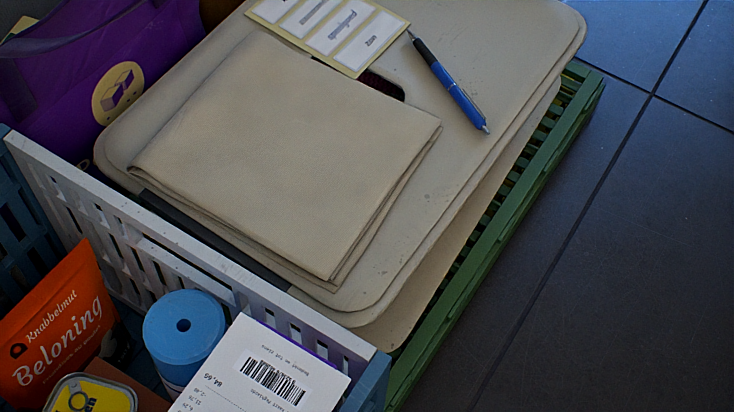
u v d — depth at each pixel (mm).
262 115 723
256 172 691
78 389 579
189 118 709
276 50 758
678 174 916
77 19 682
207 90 728
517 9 817
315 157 702
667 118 958
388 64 771
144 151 685
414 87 756
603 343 805
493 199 843
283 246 652
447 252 786
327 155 704
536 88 763
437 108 746
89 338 674
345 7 803
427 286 766
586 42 1016
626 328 814
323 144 710
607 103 966
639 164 921
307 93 738
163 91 741
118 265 703
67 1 660
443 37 792
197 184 679
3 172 638
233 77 736
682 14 1049
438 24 801
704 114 964
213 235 670
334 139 713
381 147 709
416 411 760
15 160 639
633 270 849
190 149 697
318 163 699
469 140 728
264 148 705
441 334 766
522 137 863
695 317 824
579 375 786
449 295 776
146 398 605
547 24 808
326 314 638
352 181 689
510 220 824
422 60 776
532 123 874
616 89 978
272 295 557
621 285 839
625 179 909
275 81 743
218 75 738
